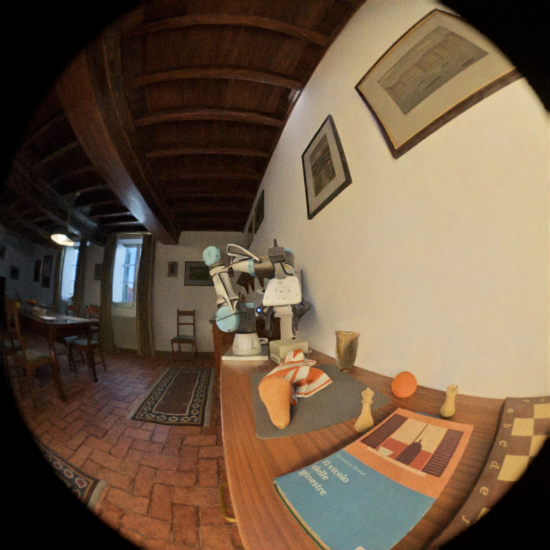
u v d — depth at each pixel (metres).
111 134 0.526
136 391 1.211
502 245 0.141
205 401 1.417
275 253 0.438
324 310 0.709
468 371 0.184
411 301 0.346
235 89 0.864
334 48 0.445
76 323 0.807
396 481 0.067
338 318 0.618
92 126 0.337
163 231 2.362
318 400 0.318
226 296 0.578
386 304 0.419
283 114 1.149
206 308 3.194
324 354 0.672
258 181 2.095
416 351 0.316
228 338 1.102
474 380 0.164
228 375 0.469
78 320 0.915
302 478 0.101
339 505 0.059
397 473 0.077
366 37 0.237
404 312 0.363
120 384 1.200
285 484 0.093
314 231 0.796
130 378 1.443
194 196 2.111
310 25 0.345
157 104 0.721
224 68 0.595
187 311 3.011
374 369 0.433
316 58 0.590
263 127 1.342
